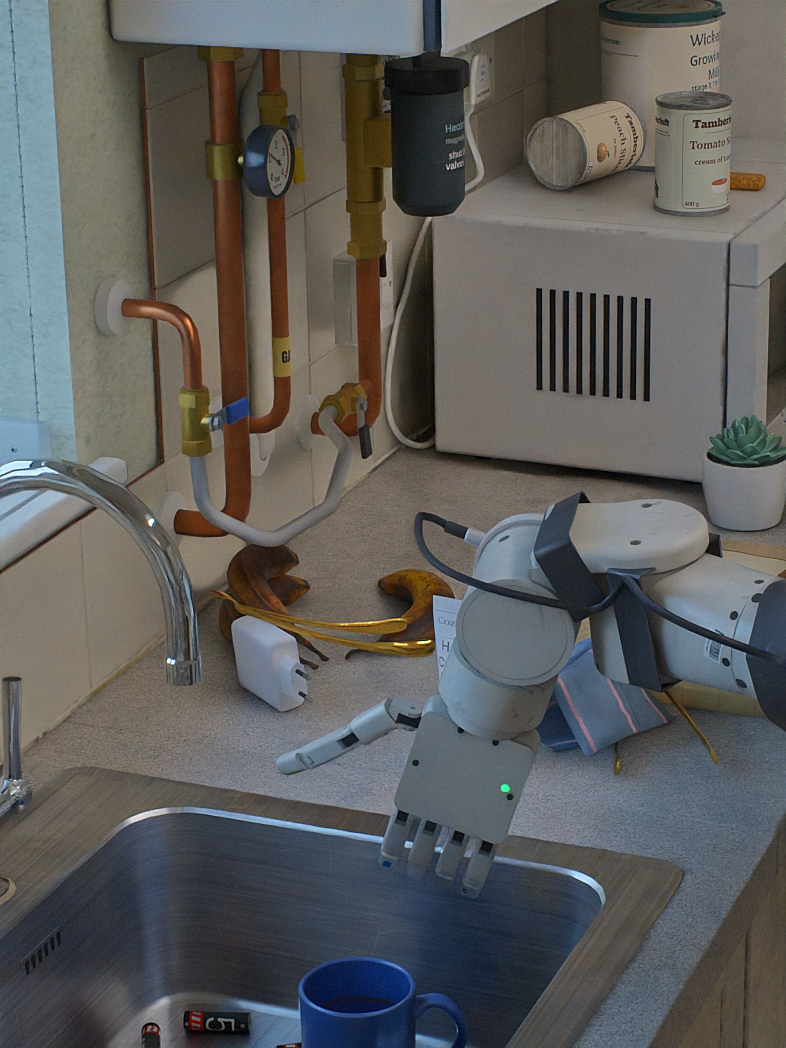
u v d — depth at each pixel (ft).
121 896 6.546
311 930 6.571
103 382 7.210
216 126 7.120
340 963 6.262
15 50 6.786
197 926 6.687
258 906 6.612
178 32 6.918
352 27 6.731
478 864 6.000
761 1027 6.782
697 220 8.627
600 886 6.184
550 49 10.171
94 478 5.695
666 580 5.460
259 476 8.161
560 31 10.133
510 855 6.338
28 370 7.084
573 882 6.258
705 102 8.622
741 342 8.480
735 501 8.325
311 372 8.437
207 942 6.692
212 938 6.686
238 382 7.360
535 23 10.021
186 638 5.729
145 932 6.643
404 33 6.683
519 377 8.832
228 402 7.380
